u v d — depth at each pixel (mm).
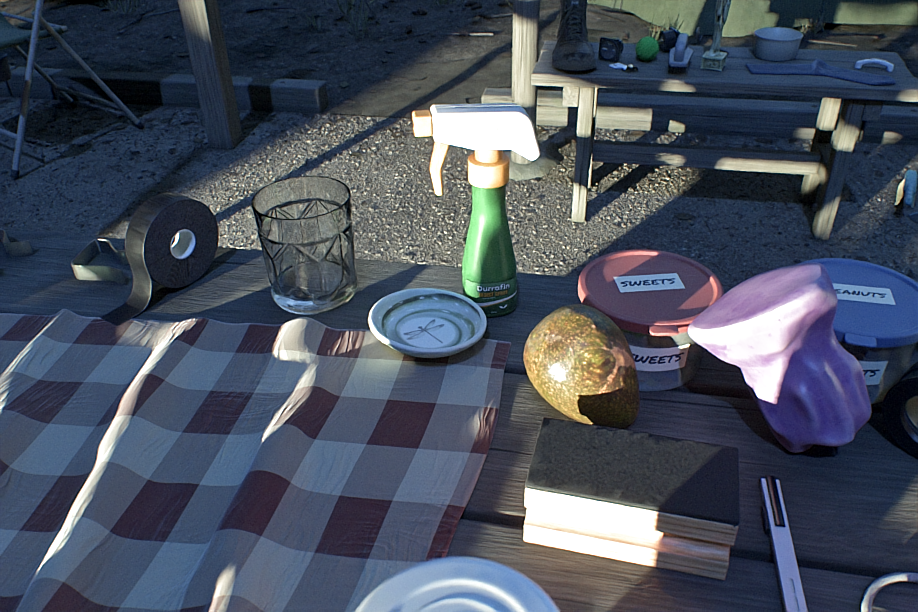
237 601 445
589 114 2233
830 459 550
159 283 724
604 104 2993
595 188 2617
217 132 2927
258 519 501
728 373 630
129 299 730
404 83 3508
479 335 639
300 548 496
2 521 520
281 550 492
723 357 529
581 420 560
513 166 2733
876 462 547
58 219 2522
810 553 487
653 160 2410
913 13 3895
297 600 466
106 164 2869
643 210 2482
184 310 721
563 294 729
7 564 491
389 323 668
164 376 628
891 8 3889
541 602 266
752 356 512
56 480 549
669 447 491
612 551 481
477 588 271
